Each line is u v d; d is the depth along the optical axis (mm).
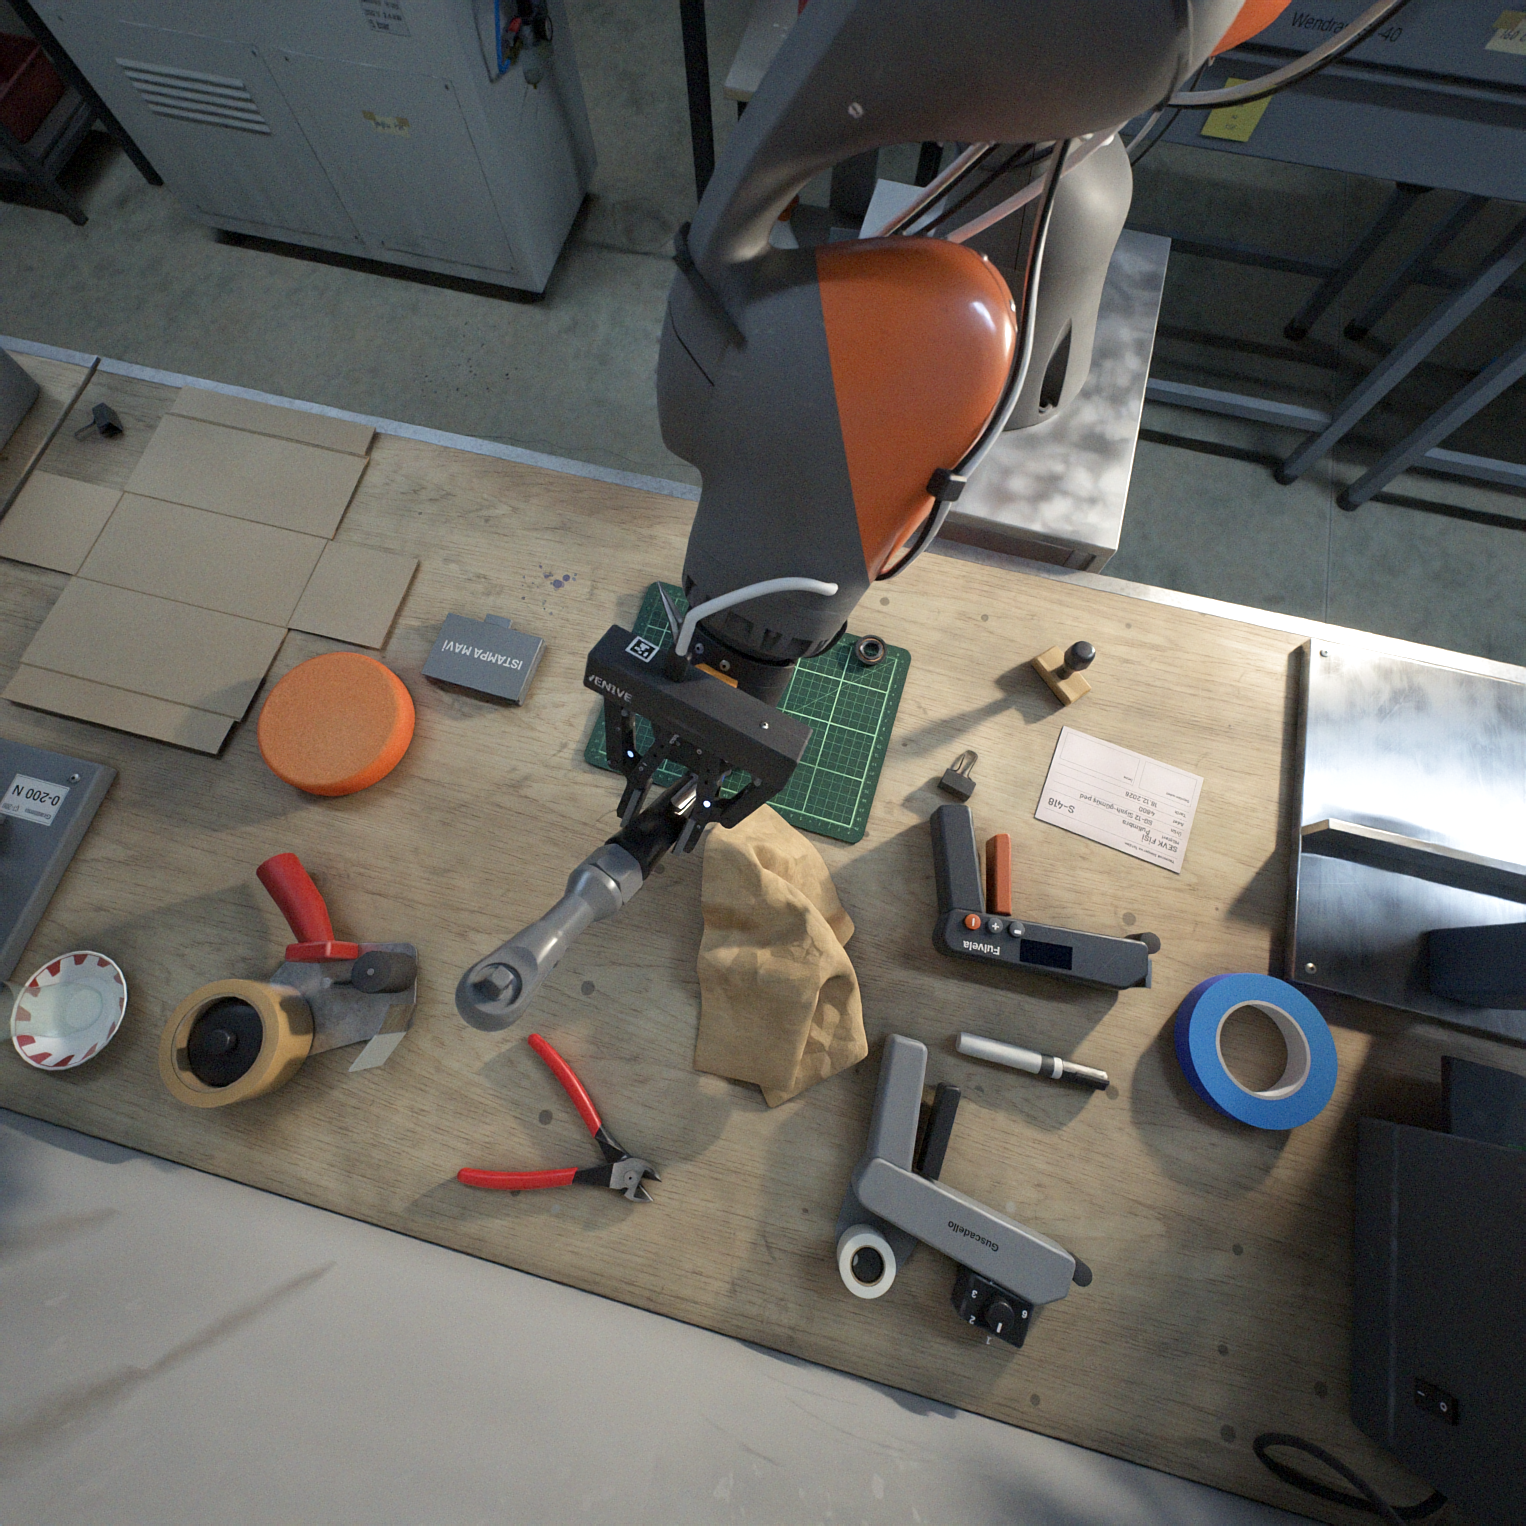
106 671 757
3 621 781
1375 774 705
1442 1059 606
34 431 850
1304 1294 597
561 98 1792
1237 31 499
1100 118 262
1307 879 678
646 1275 605
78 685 752
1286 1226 611
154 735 733
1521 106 1045
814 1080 637
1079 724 737
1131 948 631
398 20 1399
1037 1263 570
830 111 265
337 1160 631
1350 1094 639
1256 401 1650
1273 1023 656
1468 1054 647
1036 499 780
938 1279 602
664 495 818
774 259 311
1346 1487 561
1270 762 724
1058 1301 597
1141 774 721
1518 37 981
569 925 428
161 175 1878
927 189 351
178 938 685
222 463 830
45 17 1569
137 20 1525
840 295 294
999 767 725
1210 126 1162
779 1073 614
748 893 631
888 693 744
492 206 1717
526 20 1531
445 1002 667
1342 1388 579
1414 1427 515
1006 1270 569
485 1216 618
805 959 619
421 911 690
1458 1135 584
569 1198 621
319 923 652
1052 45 231
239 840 711
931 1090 643
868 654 756
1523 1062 645
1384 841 651
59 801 703
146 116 1727
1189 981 666
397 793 723
